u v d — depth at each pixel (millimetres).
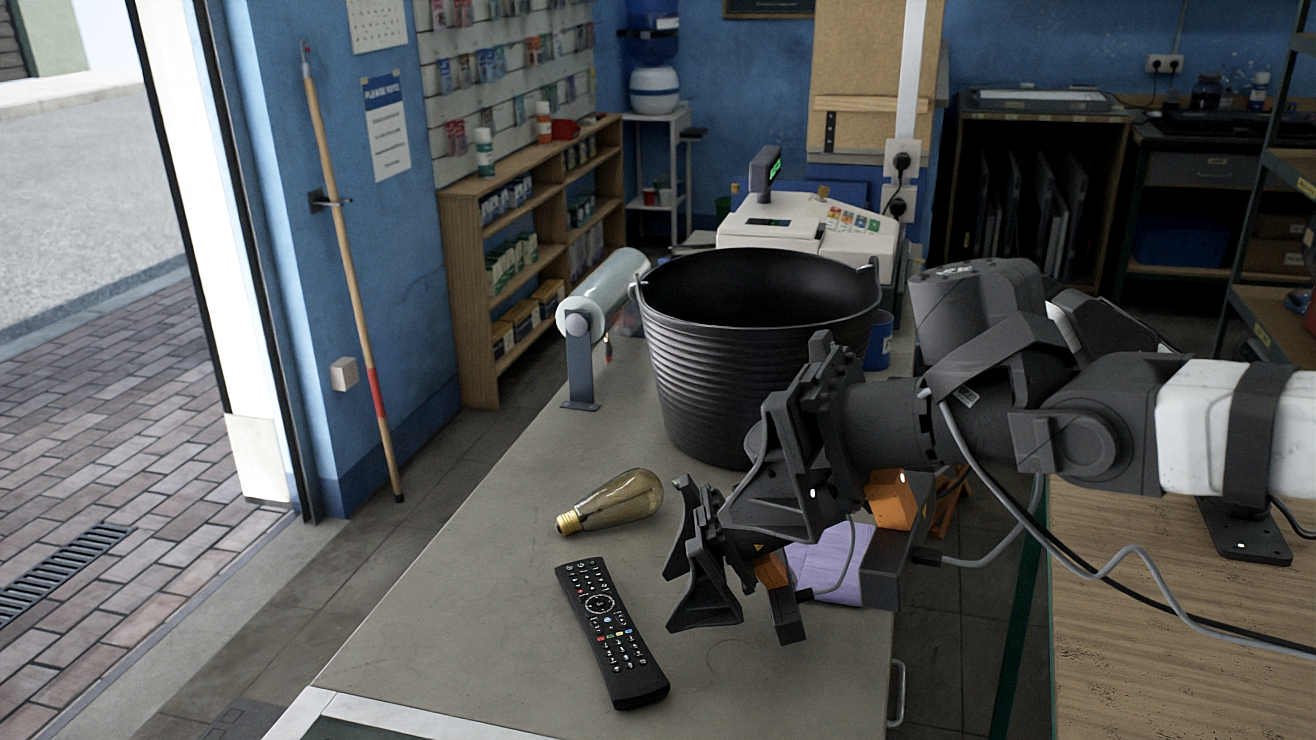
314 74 2467
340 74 2575
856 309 1331
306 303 2528
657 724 856
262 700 2141
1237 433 442
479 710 876
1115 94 4481
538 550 1105
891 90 2939
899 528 613
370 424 2894
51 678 2223
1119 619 917
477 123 3345
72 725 2083
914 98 1983
